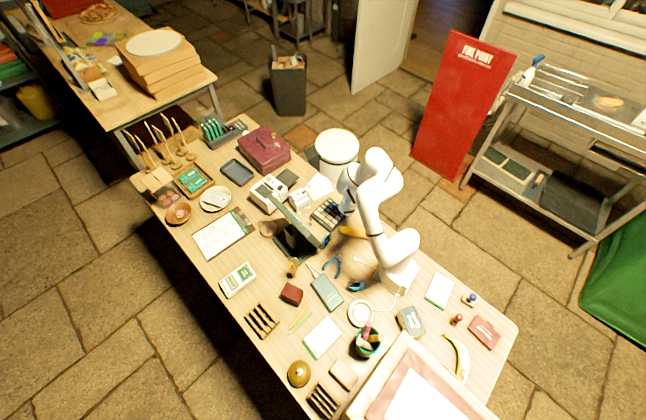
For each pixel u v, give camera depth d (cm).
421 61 370.0
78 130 278.4
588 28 218.5
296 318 102.5
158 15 435.3
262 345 97.9
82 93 159.1
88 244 205.7
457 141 222.7
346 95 321.9
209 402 151.9
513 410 152.4
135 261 198.6
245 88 326.4
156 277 192.1
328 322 102.0
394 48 330.7
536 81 181.8
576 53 234.0
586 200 202.5
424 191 241.0
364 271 114.5
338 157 175.2
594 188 206.5
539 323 179.1
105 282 189.4
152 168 142.9
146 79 146.5
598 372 163.7
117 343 167.9
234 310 104.6
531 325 178.3
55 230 212.1
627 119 160.1
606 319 175.7
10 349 165.0
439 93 211.9
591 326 178.7
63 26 208.3
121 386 155.5
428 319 104.0
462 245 211.0
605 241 204.0
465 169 257.1
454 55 189.8
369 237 88.0
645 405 154.8
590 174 256.2
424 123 235.4
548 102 161.8
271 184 129.5
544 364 165.6
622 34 211.4
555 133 275.4
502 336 101.0
